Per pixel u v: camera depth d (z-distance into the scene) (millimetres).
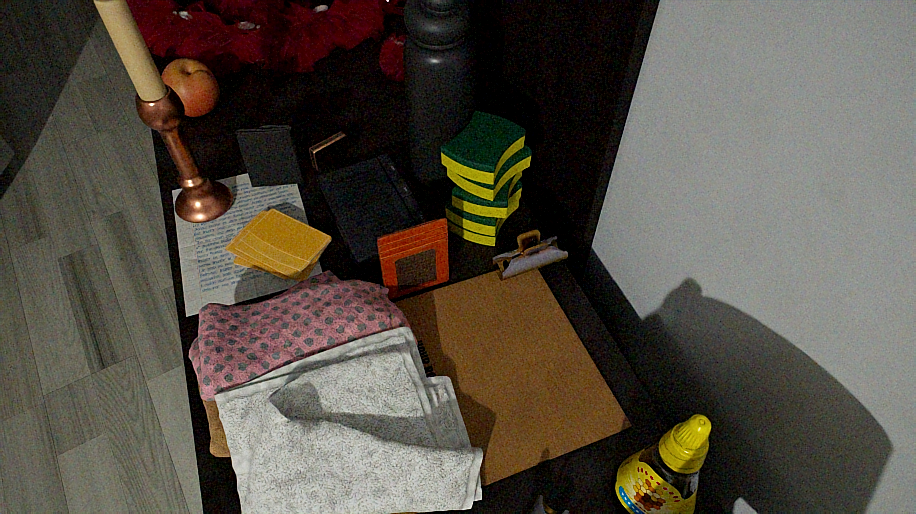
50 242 1651
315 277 761
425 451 584
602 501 606
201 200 821
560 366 693
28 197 1752
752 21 501
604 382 681
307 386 609
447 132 781
